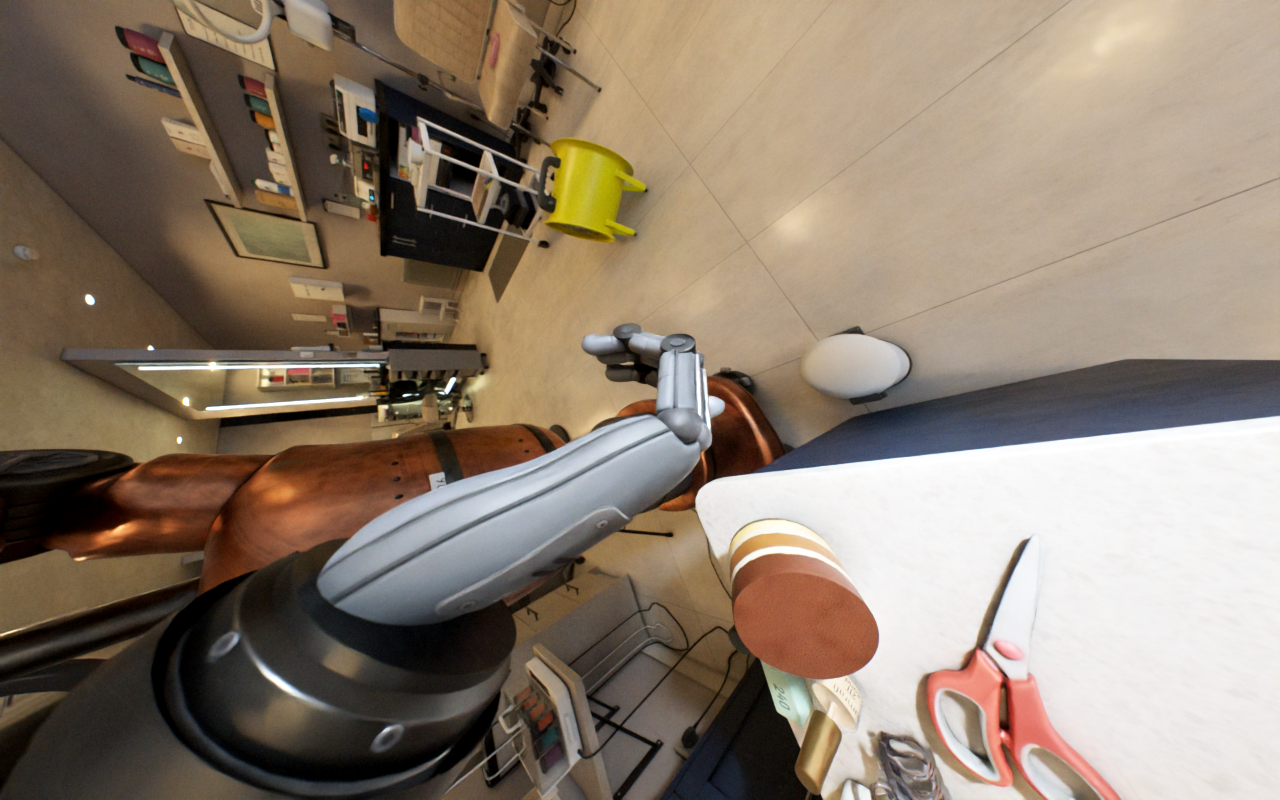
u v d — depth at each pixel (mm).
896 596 217
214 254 2857
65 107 1771
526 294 2625
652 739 1101
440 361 3241
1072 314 600
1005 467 175
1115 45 550
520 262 2683
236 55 1752
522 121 2242
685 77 1254
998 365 674
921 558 205
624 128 1554
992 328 678
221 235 2706
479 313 3755
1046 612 167
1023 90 628
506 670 65
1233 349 490
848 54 843
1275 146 459
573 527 64
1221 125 487
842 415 905
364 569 53
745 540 236
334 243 3076
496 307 3251
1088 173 578
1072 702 163
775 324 1038
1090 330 586
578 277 1972
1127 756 151
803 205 950
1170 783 143
